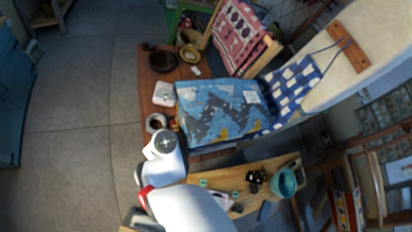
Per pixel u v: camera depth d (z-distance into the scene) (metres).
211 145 0.542
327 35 0.461
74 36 1.361
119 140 1.154
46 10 0.972
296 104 0.602
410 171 0.939
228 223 0.179
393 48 0.229
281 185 0.853
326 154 1.450
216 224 0.168
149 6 2.094
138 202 1.010
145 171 0.404
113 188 0.983
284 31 3.202
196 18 1.814
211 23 0.962
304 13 2.558
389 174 1.313
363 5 0.280
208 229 0.159
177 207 0.210
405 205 0.884
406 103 1.058
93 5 1.689
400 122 0.730
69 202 0.794
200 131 0.430
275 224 1.311
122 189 1.006
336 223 1.002
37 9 1.068
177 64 1.038
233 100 0.530
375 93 1.593
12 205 0.533
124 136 1.184
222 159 1.429
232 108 0.512
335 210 1.035
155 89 0.864
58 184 0.809
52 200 0.736
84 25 1.480
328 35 0.456
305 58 0.527
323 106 0.602
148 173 0.403
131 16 1.839
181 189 0.257
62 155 0.908
